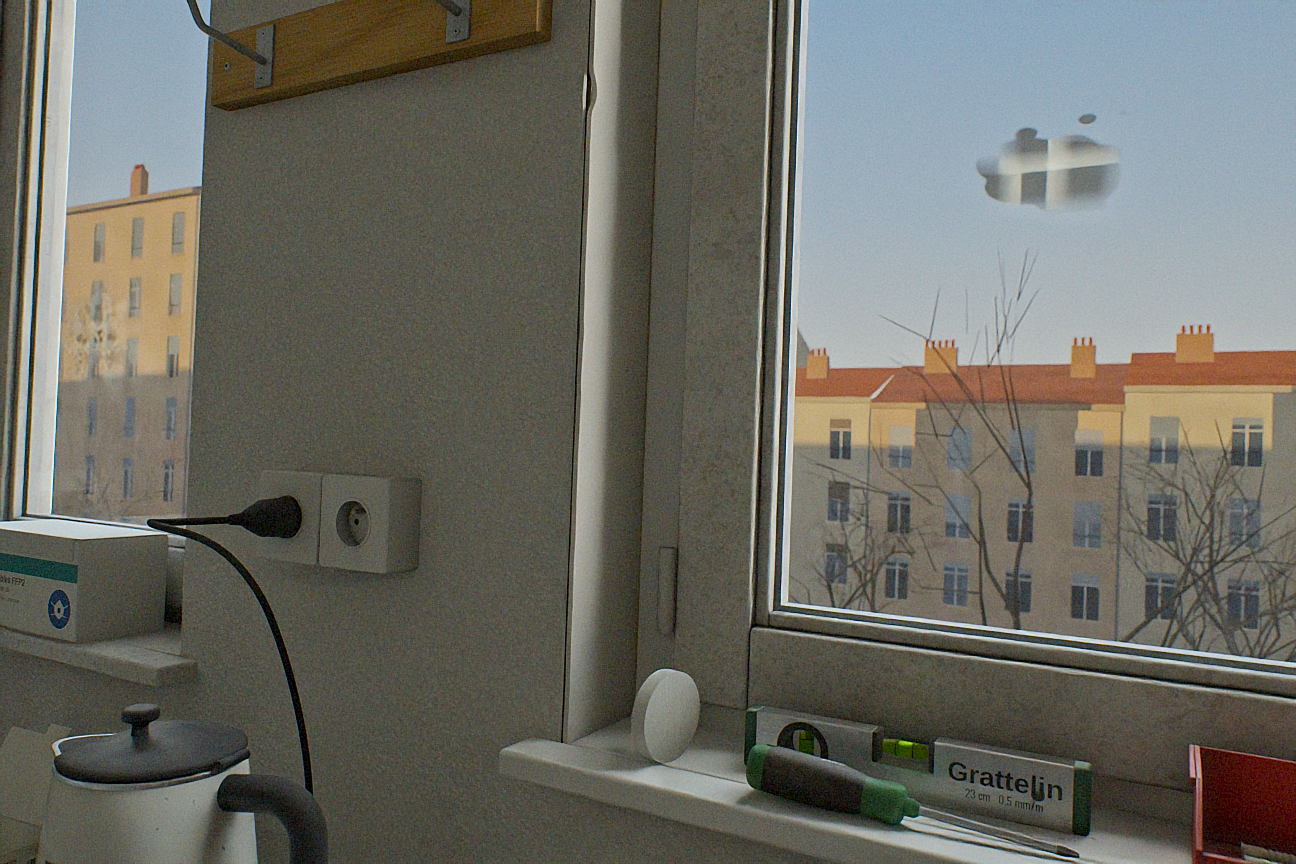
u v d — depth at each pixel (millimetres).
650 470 822
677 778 662
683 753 717
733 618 757
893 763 647
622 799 657
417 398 823
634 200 806
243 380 937
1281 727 576
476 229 796
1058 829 591
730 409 765
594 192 750
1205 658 620
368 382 852
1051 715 640
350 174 873
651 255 831
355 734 845
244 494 930
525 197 772
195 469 969
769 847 649
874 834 577
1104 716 624
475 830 775
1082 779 586
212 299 965
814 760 616
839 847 580
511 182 780
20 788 899
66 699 1068
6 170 1325
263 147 934
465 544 791
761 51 762
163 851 589
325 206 888
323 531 818
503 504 772
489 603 776
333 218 882
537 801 746
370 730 836
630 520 813
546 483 752
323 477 821
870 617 726
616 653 797
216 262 964
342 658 856
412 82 838
